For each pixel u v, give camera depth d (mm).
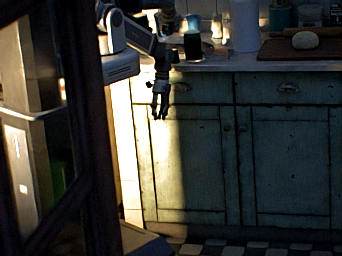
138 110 3933
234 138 3859
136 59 3153
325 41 3845
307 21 3990
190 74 3804
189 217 4065
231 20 3872
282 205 3925
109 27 3088
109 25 3085
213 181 3973
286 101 3732
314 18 3982
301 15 3999
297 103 3722
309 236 3953
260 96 3755
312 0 4094
